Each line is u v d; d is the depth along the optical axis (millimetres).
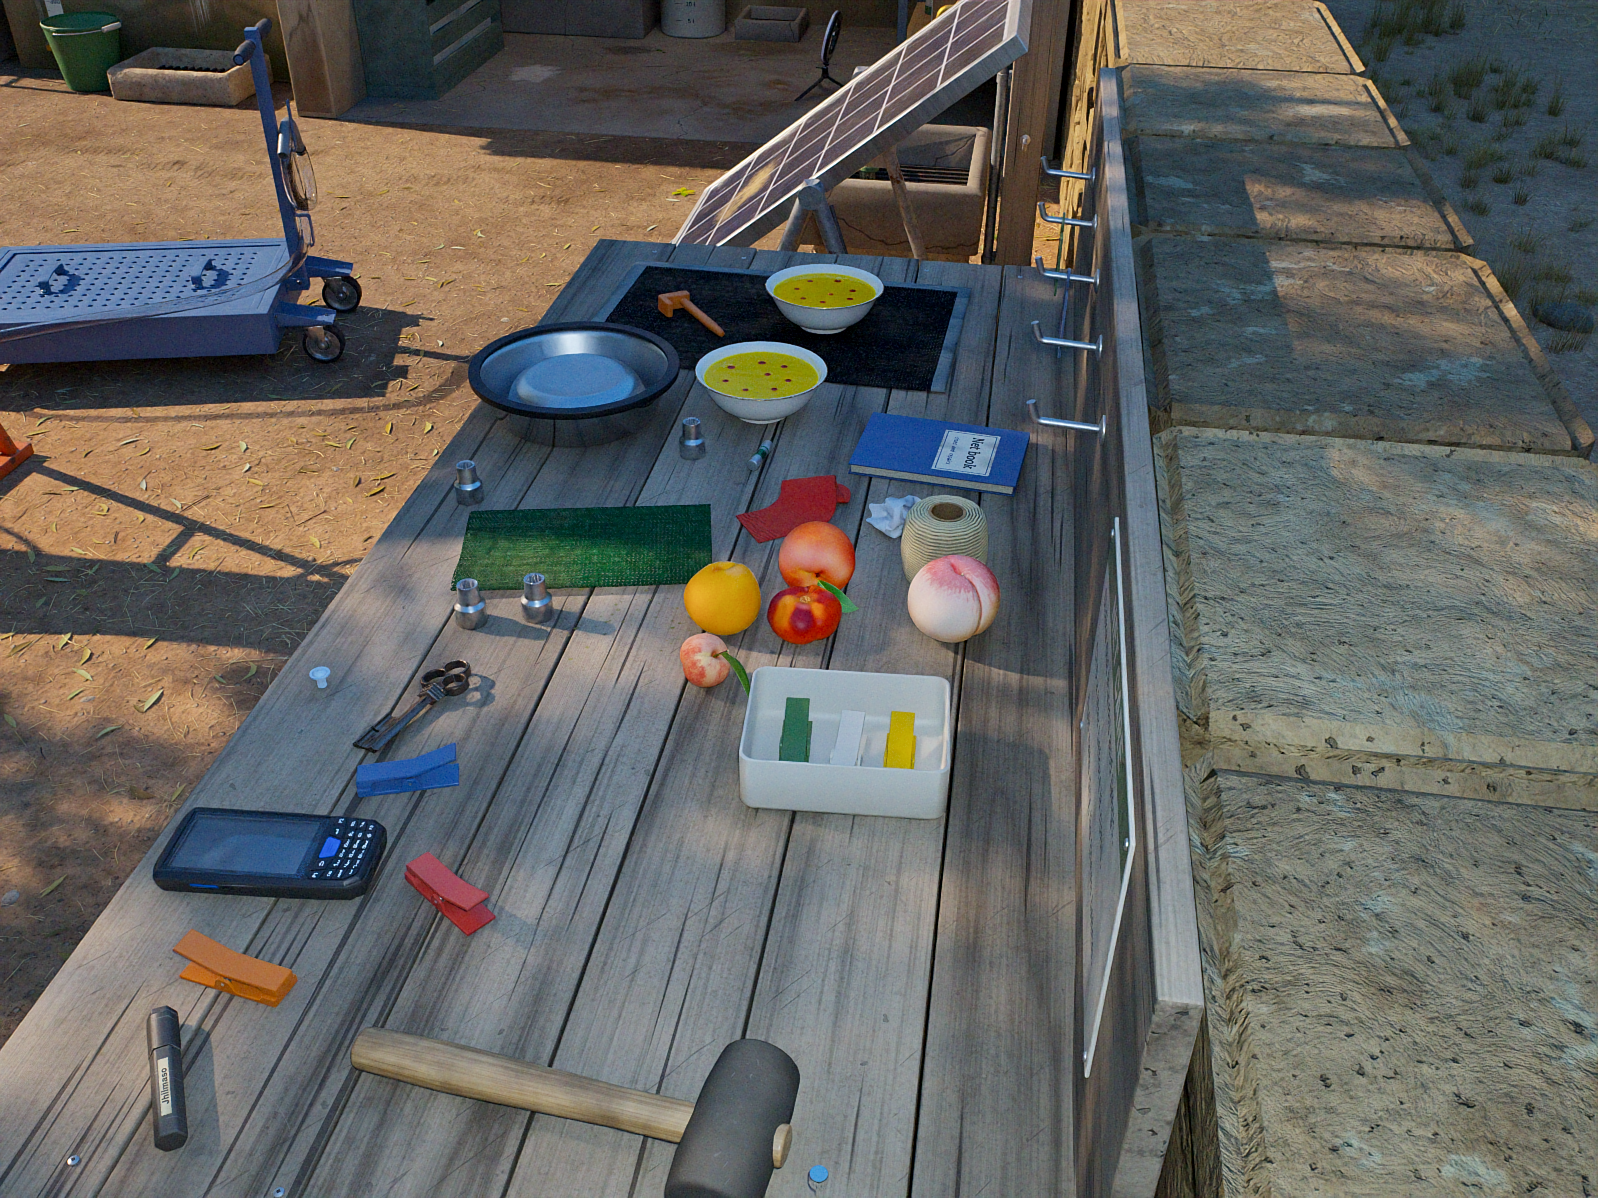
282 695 1296
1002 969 1044
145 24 5935
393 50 5692
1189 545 1170
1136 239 1737
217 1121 934
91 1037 988
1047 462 1658
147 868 1119
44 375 3734
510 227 4643
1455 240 1762
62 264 3814
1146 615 893
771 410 1683
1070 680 1324
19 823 2378
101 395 3645
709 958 1050
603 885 1109
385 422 3542
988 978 1037
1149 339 1518
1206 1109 757
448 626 1384
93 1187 895
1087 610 1249
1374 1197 690
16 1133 926
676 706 1292
